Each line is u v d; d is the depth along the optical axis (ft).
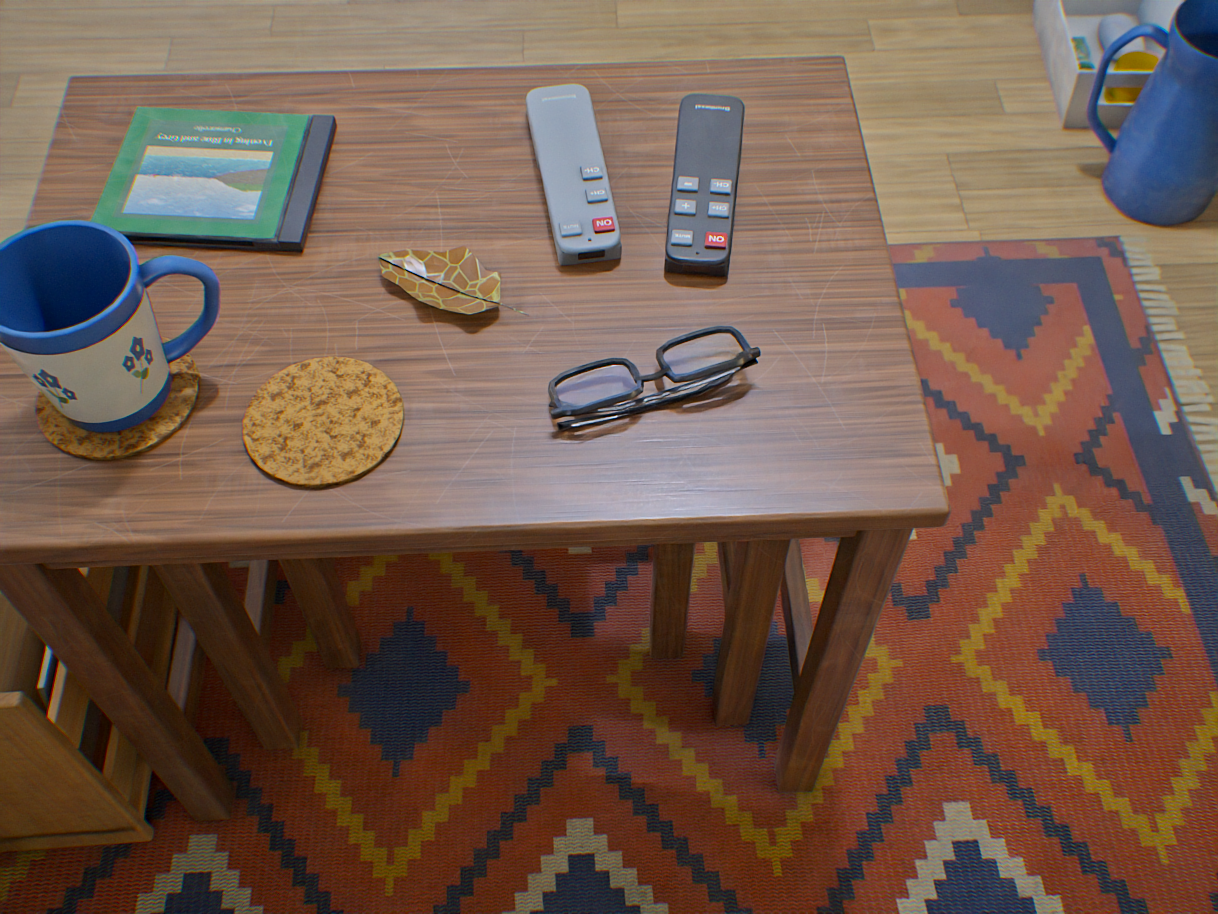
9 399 2.469
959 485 4.314
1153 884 3.547
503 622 4.013
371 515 2.315
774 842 3.607
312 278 2.654
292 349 2.543
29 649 3.506
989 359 4.636
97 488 2.349
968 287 4.839
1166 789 3.704
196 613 3.027
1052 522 4.228
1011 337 4.696
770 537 2.485
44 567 2.450
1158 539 4.190
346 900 3.518
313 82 3.018
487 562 4.139
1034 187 5.176
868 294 2.629
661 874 3.559
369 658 3.941
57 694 3.028
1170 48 4.562
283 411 2.432
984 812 3.659
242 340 2.556
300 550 2.327
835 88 3.007
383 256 2.642
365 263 2.680
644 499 2.335
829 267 2.673
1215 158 4.748
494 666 3.925
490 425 2.433
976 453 4.393
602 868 3.569
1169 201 4.917
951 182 5.194
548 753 3.759
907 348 2.545
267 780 3.716
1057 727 3.812
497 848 3.599
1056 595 4.072
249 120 2.887
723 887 3.536
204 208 2.724
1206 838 3.622
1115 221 5.062
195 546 2.298
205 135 2.858
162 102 2.974
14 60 5.630
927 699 3.863
